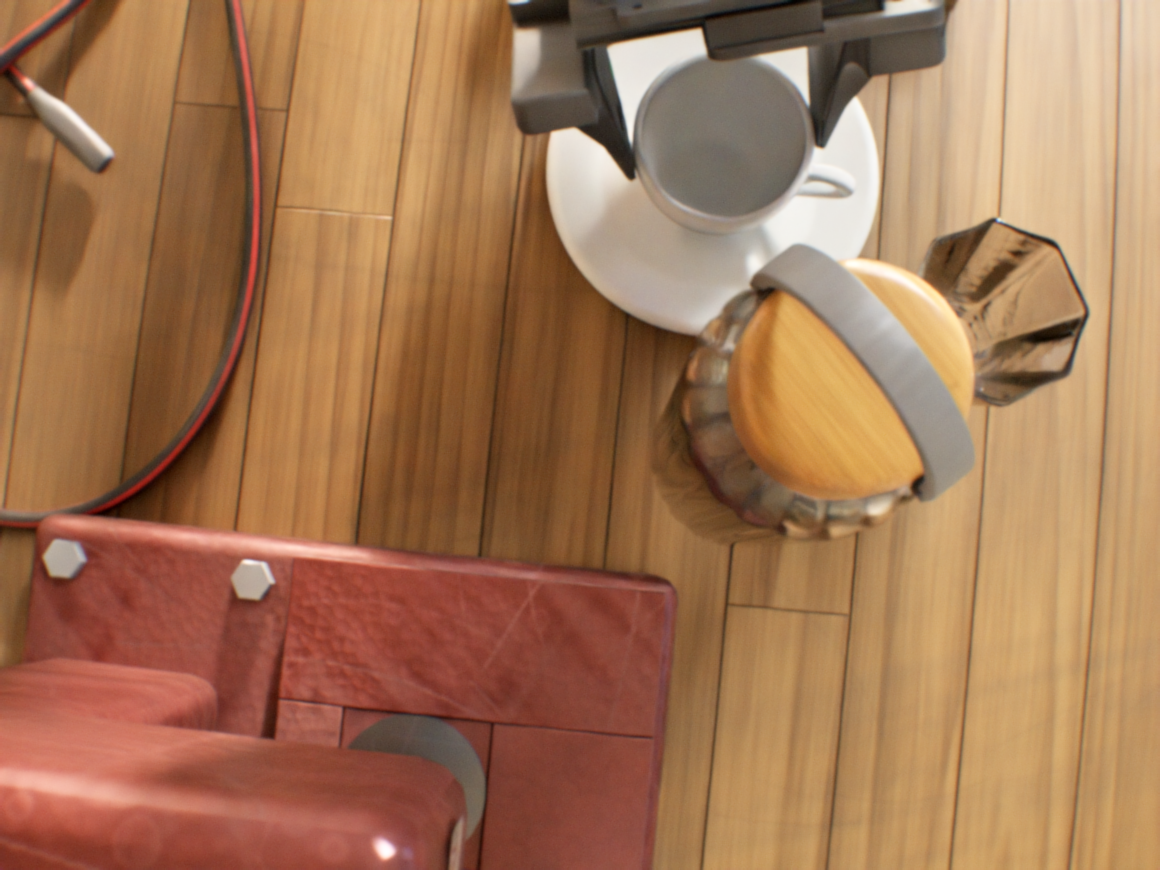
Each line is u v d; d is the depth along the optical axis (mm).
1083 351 497
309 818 238
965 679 486
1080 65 508
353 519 493
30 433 496
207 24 511
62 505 494
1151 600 489
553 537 492
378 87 508
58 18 501
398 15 511
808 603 489
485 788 426
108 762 254
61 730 283
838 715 485
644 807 424
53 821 234
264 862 233
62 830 234
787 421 269
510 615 430
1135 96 507
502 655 429
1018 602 489
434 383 497
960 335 272
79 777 241
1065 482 493
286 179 505
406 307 500
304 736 427
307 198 504
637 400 496
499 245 502
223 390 492
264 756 282
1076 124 506
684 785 483
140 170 505
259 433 496
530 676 428
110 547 446
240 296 494
